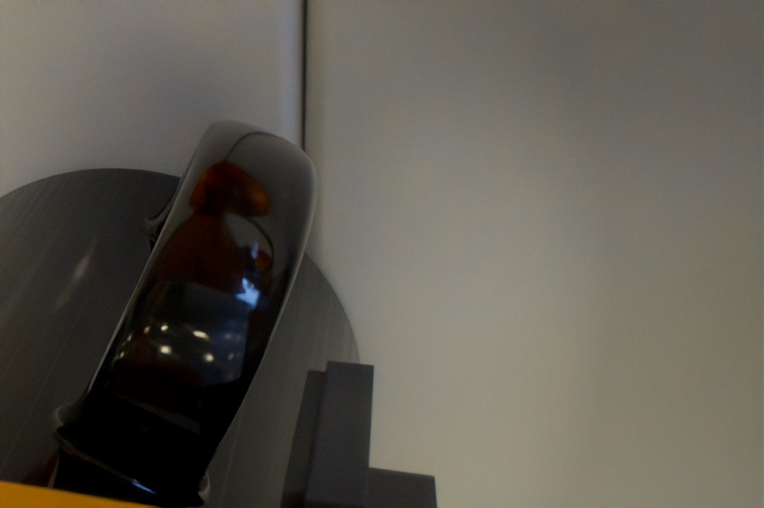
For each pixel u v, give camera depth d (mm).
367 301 203
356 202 195
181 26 189
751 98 172
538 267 192
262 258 125
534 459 209
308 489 99
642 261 187
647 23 171
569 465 208
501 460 211
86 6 191
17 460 128
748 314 187
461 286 197
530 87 179
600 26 173
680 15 169
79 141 203
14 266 170
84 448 130
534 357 200
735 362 191
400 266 198
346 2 180
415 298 200
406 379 208
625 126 178
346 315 200
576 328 195
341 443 109
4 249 177
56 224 181
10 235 182
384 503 115
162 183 193
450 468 214
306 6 185
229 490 137
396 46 182
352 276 201
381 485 119
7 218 191
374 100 186
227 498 136
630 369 196
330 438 110
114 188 191
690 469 202
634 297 190
